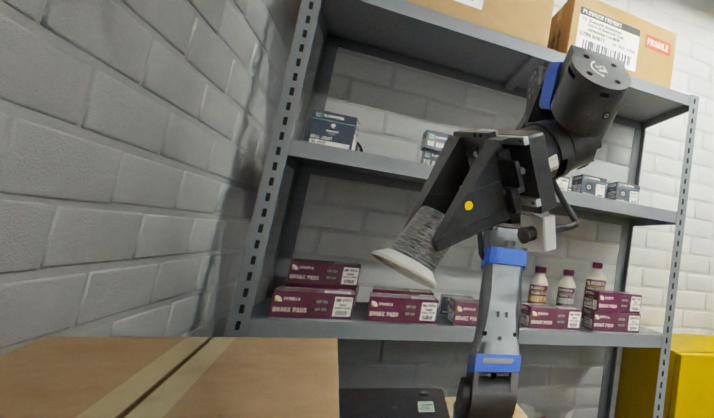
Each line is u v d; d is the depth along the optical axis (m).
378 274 1.659
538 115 0.534
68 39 0.550
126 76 0.673
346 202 1.623
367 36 1.593
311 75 1.591
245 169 1.261
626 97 1.891
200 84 0.898
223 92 1.021
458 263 1.790
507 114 1.908
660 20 2.290
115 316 0.773
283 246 1.527
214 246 1.146
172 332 1.002
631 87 1.778
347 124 1.310
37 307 0.584
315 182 1.582
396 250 0.375
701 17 2.413
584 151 0.504
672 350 1.770
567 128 0.475
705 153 2.385
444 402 0.853
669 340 1.708
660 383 1.681
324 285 1.410
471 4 1.458
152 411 0.315
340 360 1.593
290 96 1.195
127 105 0.683
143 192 0.772
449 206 0.434
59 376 0.360
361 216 1.642
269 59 1.296
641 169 2.202
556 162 0.473
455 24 1.401
